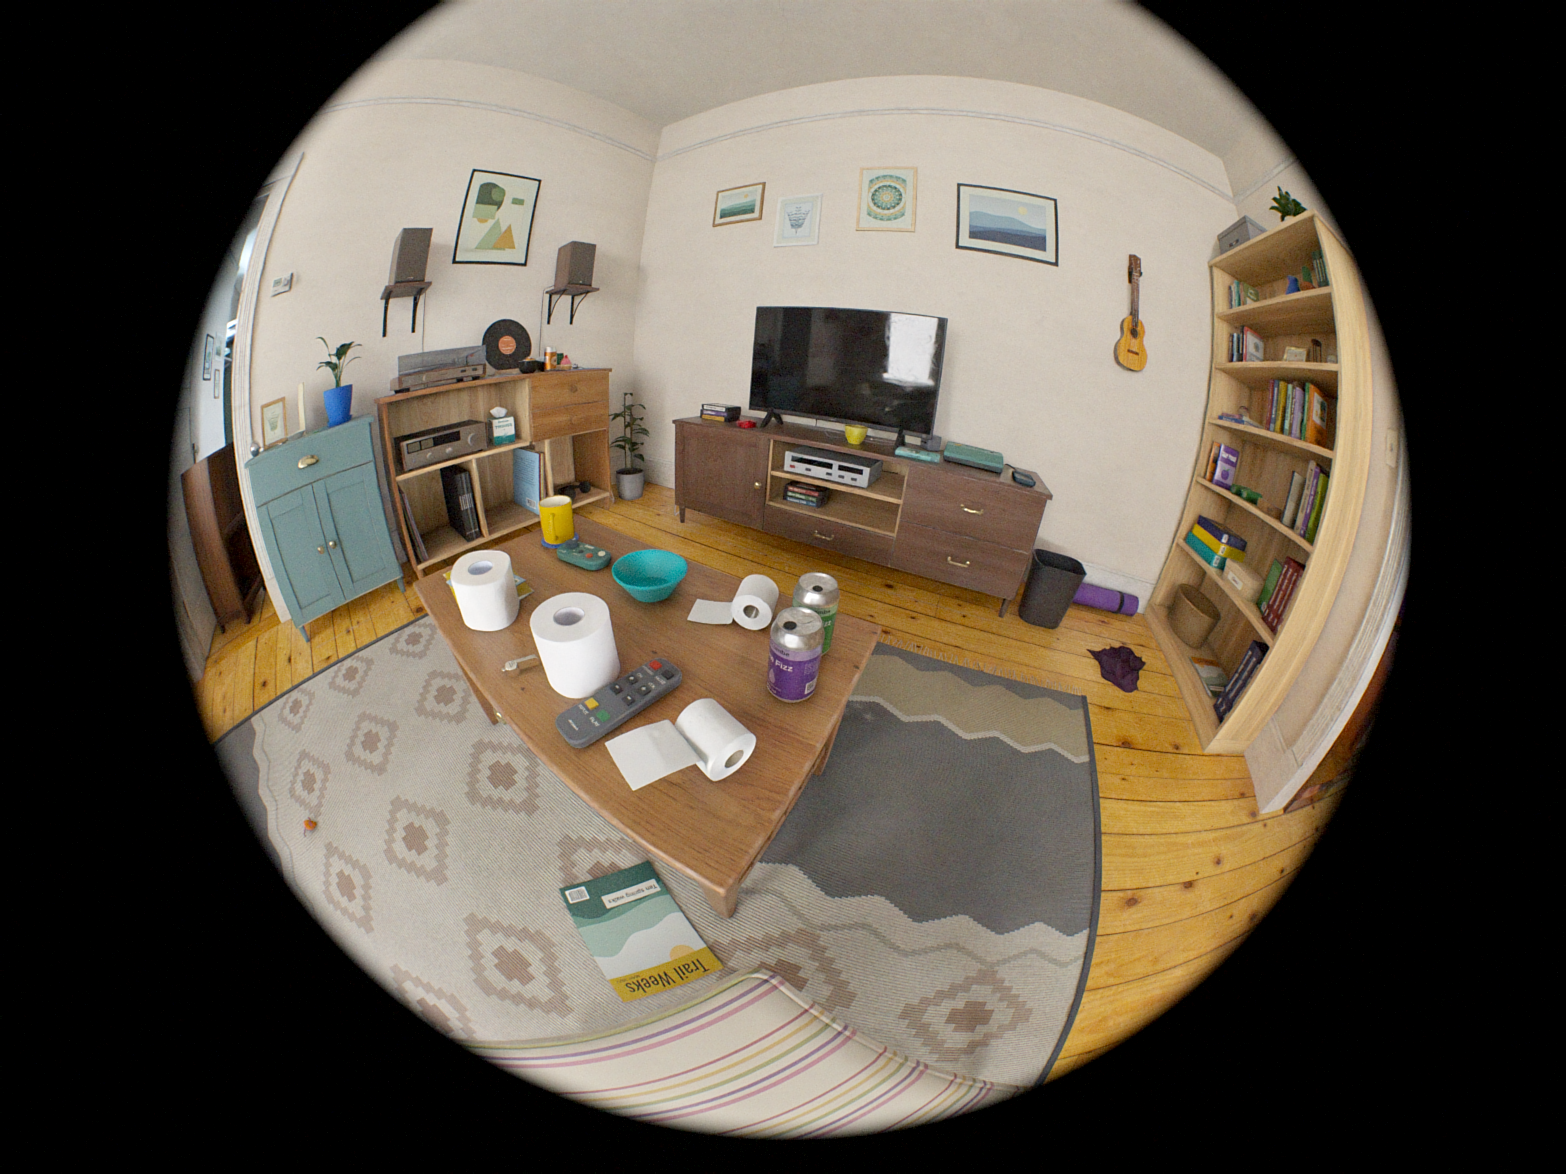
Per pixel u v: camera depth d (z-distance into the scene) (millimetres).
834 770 797
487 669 427
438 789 484
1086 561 1567
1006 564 1348
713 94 1395
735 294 1984
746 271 1910
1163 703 864
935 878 513
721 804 328
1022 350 1451
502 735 707
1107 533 1481
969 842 586
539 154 1172
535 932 289
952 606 1517
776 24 737
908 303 1617
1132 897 292
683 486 1955
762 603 596
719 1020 112
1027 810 635
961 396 1652
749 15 658
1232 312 681
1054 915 348
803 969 338
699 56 982
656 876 493
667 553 733
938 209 1378
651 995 242
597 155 1488
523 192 1234
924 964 325
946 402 1693
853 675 535
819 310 1586
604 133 1424
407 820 360
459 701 749
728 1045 83
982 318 1488
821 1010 134
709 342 2153
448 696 747
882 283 1635
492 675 420
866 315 1505
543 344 1796
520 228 1342
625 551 816
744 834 297
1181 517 1248
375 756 448
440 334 1212
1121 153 761
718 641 582
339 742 396
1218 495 1062
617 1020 164
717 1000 136
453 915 223
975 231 1339
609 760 353
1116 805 568
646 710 435
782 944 390
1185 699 834
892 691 1058
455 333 1287
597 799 302
